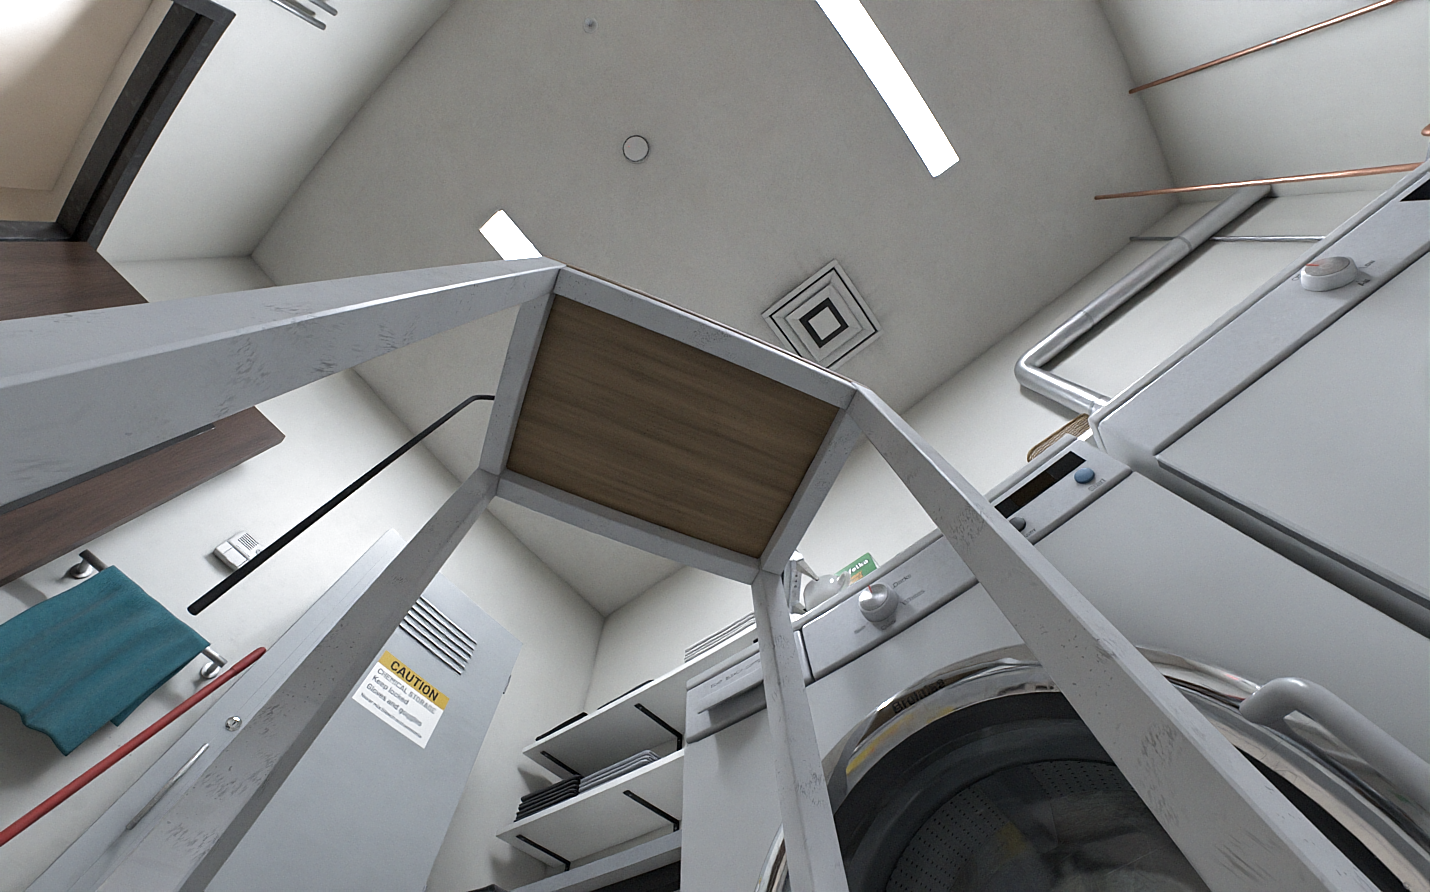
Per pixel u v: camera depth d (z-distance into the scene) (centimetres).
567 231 225.9
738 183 219.6
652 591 296.3
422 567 41.5
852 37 190.4
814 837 32.7
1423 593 25.3
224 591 23.6
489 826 159.9
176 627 111.6
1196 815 13.0
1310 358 42.3
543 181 216.8
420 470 250.2
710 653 166.1
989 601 51.1
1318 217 148.6
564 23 190.9
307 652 109.3
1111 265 224.9
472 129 206.3
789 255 232.3
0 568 83.4
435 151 209.1
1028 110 205.5
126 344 10.3
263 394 15.3
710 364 58.2
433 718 127.4
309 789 91.1
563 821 149.6
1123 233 226.5
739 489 64.2
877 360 251.9
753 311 242.2
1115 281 213.0
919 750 40.7
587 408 59.9
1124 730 16.3
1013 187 219.2
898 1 188.8
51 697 83.1
